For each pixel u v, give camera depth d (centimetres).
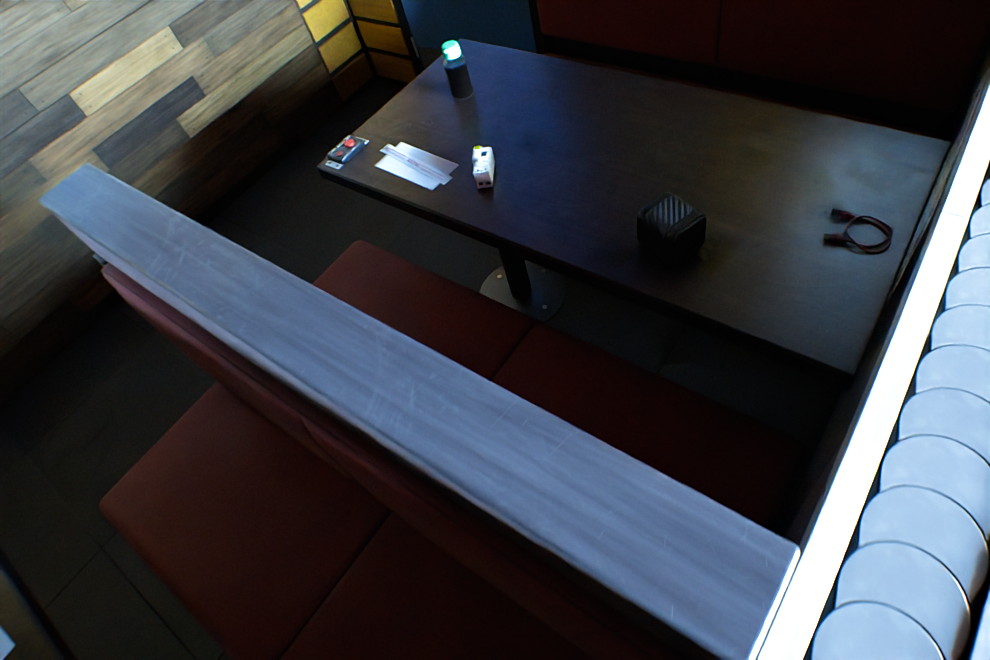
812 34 157.2
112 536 187.4
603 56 210.5
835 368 95.9
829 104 174.7
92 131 221.1
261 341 78.5
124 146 232.3
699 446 121.5
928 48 143.1
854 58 155.3
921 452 56.2
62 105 210.4
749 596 50.3
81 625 171.7
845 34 152.2
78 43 207.3
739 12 164.5
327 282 170.6
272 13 261.1
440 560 118.0
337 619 114.8
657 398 129.6
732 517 54.4
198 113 251.3
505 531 68.9
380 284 165.9
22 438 219.1
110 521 139.8
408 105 165.3
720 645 48.6
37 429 220.3
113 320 248.0
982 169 74.3
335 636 113.0
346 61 300.7
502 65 168.2
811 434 164.1
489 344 146.8
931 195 108.0
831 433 116.4
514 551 71.8
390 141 156.7
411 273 166.4
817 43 158.1
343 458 88.4
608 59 210.2
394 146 155.1
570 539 56.0
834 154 123.6
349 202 263.5
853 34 151.0
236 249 90.8
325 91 298.6
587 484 58.9
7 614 97.9
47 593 179.7
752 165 126.3
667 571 52.7
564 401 133.5
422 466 69.0
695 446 121.6
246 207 276.2
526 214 130.6
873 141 123.7
